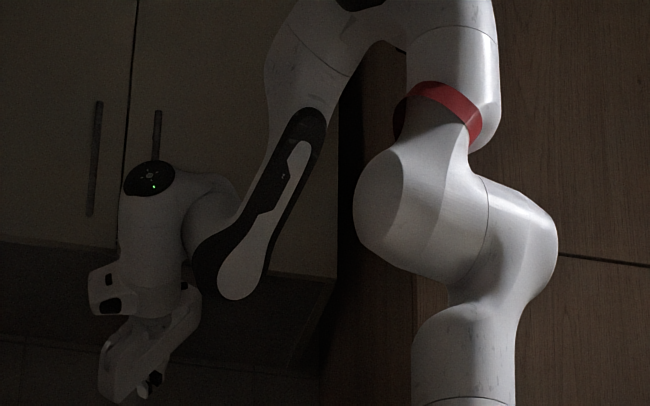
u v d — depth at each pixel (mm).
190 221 1754
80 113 2038
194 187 1758
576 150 1897
